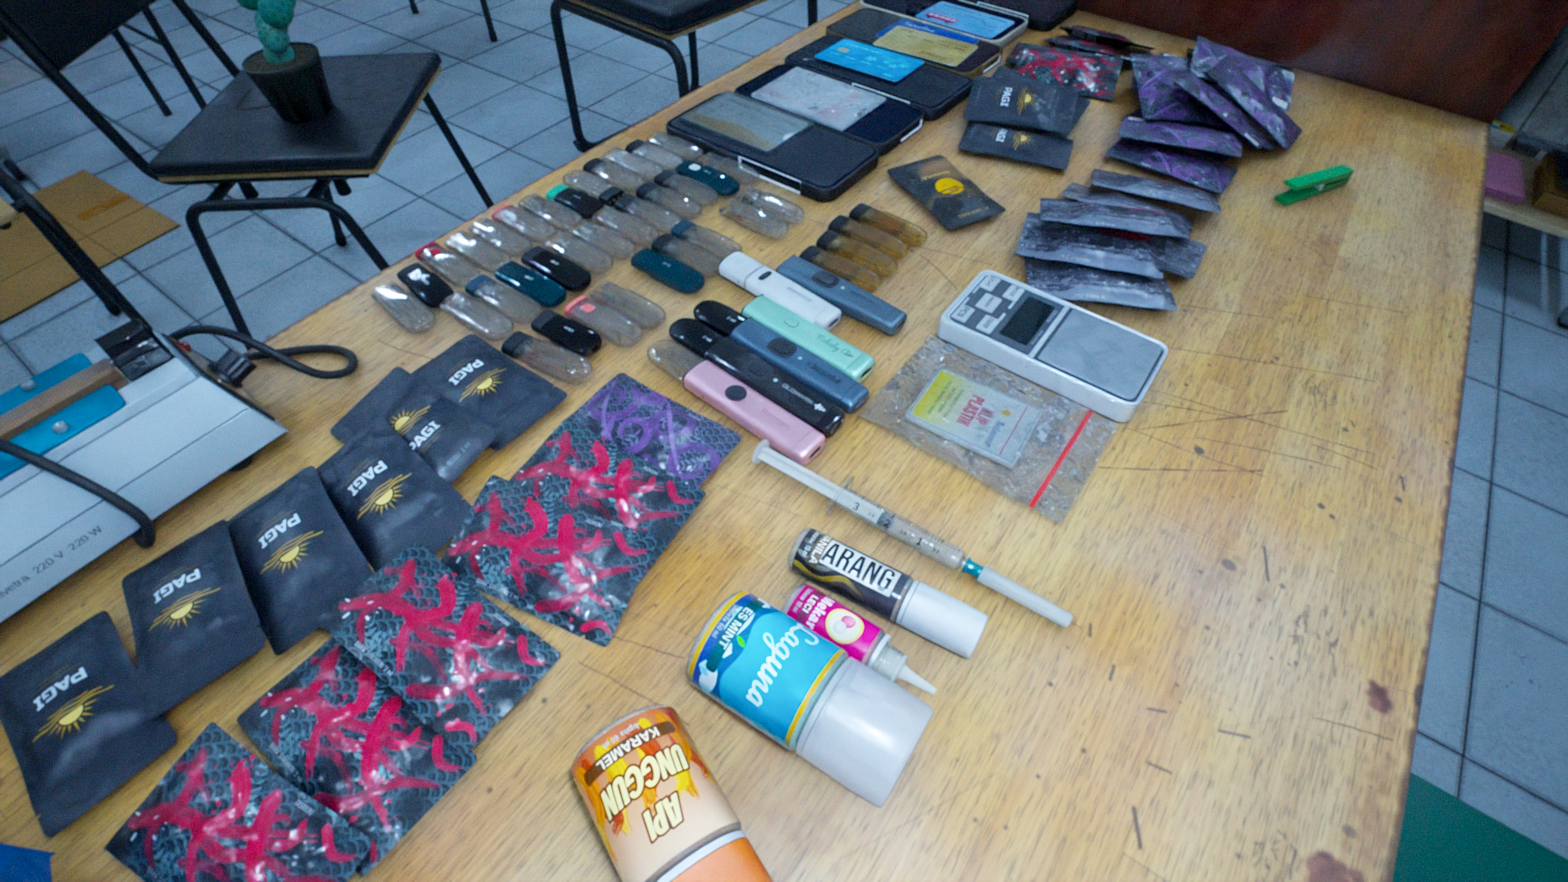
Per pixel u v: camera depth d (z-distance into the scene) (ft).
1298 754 0.899
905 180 1.713
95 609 1.014
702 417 1.234
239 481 1.163
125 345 1.029
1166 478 1.178
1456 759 3.200
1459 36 1.927
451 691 0.917
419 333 1.391
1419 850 1.681
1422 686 0.954
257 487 1.156
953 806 0.863
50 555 0.989
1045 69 2.069
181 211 5.969
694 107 1.911
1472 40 1.916
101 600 1.023
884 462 1.196
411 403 1.214
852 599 1.004
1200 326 1.418
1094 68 2.057
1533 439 4.436
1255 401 1.290
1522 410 4.596
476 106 7.128
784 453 1.188
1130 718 0.930
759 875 0.727
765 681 0.834
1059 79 2.056
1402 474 1.186
